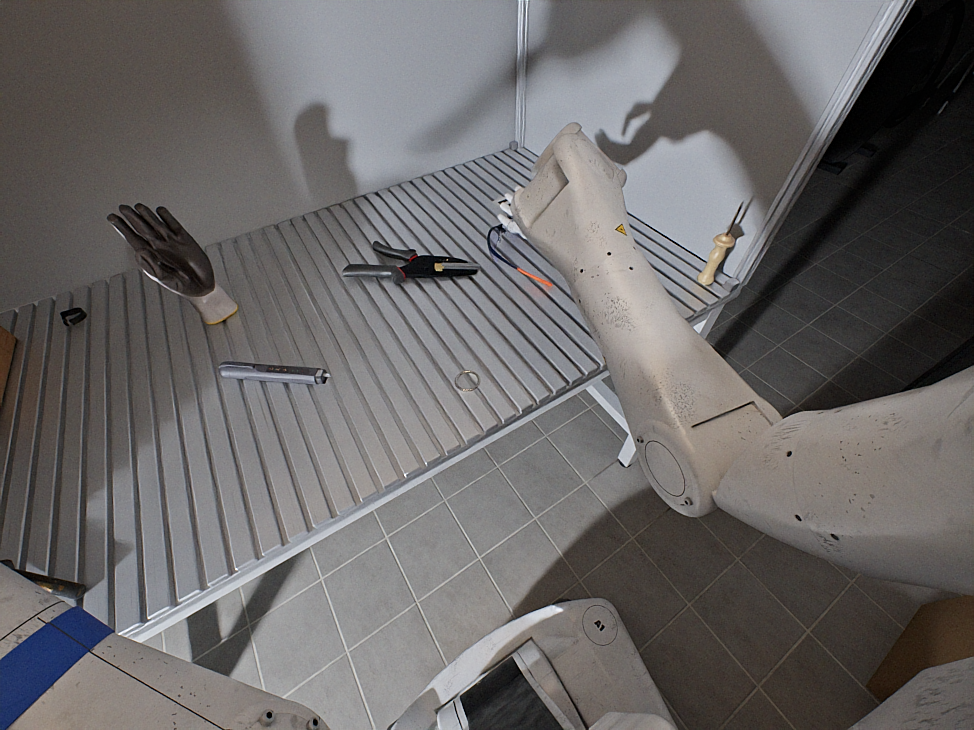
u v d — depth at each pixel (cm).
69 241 78.9
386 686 103.1
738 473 27.0
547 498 131.4
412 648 107.8
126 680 20.8
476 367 67.0
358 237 91.8
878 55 48.6
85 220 78.1
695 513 32.3
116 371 69.7
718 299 74.7
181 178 81.6
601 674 73.1
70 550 51.3
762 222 67.1
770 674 101.4
